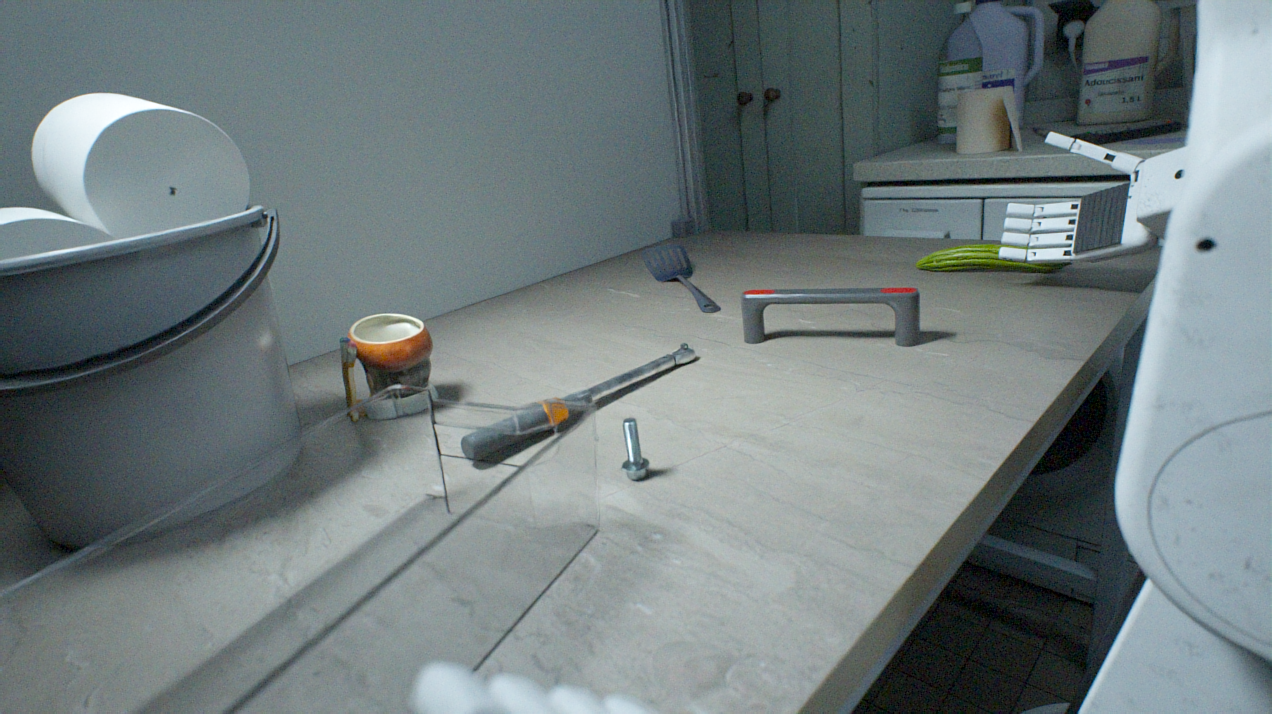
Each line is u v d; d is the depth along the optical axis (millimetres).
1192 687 413
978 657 1321
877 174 1385
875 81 1473
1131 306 788
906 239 1228
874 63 1458
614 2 1318
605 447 628
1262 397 300
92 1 785
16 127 756
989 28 1535
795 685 353
